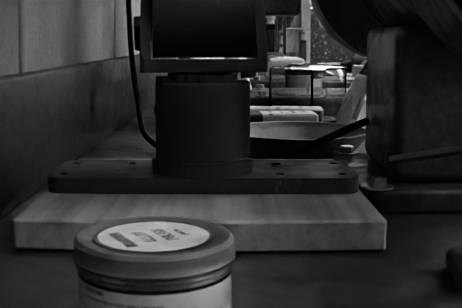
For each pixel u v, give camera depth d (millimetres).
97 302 267
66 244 388
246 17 465
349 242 392
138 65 1106
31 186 526
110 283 262
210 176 454
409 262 373
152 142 742
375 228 391
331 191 456
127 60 994
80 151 698
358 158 608
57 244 388
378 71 550
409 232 433
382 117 536
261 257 385
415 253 389
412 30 485
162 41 469
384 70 527
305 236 390
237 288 336
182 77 460
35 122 536
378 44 548
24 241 387
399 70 489
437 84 489
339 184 456
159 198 442
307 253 392
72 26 741
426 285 336
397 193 477
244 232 389
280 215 401
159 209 413
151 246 273
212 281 272
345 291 331
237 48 480
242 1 464
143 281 259
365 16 723
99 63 794
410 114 491
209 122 452
